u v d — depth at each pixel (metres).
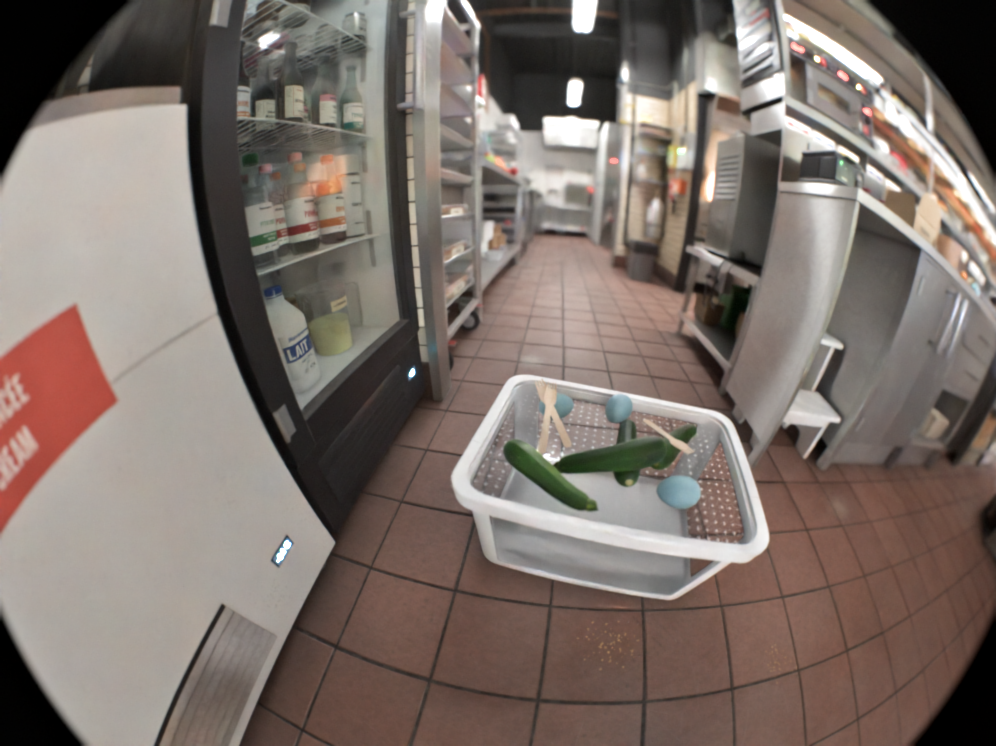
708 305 1.420
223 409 0.313
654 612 0.512
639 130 2.408
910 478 0.613
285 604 0.408
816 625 0.369
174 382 0.236
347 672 0.403
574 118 4.482
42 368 0.072
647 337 1.661
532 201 4.399
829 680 0.242
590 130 4.572
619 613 0.521
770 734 0.212
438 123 0.729
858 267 0.573
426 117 0.608
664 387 1.227
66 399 0.101
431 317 0.947
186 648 0.189
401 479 0.828
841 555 0.491
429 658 0.451
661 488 0.477
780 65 0.350
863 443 0.667
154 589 0.175
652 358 1.445
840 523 0.581
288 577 0.428
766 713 0.256
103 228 0.108
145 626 0.143
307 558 0.487
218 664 0.229
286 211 0.481
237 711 0.218
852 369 0.652
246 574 0.334
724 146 0.915
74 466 0.107
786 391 0.687
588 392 0.727
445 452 0.921
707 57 1.146
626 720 0.334
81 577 0.085
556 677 0.422
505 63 3.655
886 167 0.350
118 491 0.157
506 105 4.303
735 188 0.917
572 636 0.490
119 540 0.147
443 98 0.789
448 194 2.623
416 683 0.406
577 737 0.319
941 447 0.521
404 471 0.853
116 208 0.114
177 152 0.154
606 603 0.543
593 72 4.035
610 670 0.423
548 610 0.543
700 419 0.658
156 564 0.188
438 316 0.977
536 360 1.396
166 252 0.192
